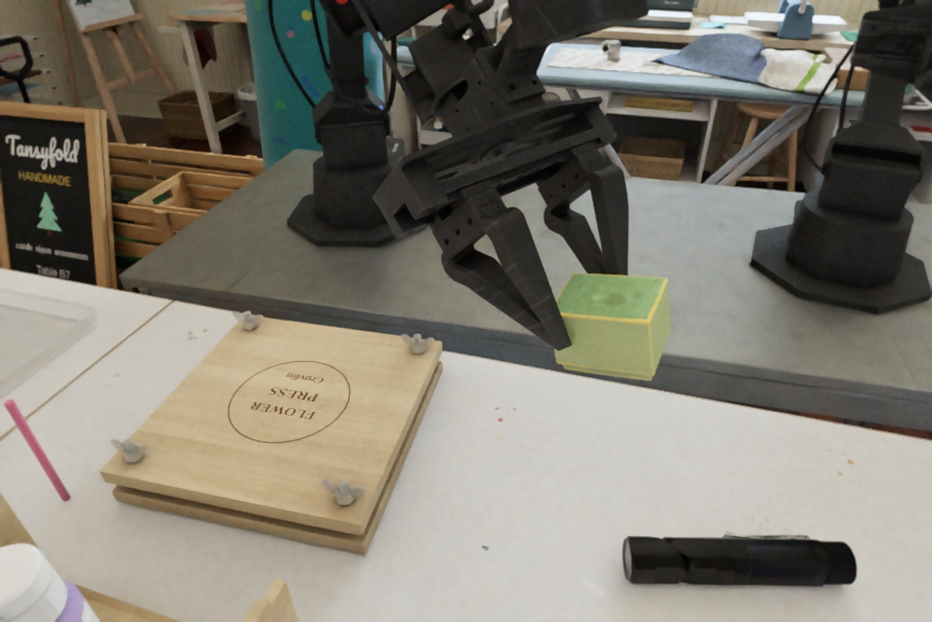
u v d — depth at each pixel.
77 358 0.599
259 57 1.611
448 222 0.304
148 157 2.336
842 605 0.384
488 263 0.318
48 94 3.717
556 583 0.400
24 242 1.972
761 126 3.064
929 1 0.579
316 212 0.895
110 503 0.455
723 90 1.327
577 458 0.488
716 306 0.712
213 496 0.416
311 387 0.505
